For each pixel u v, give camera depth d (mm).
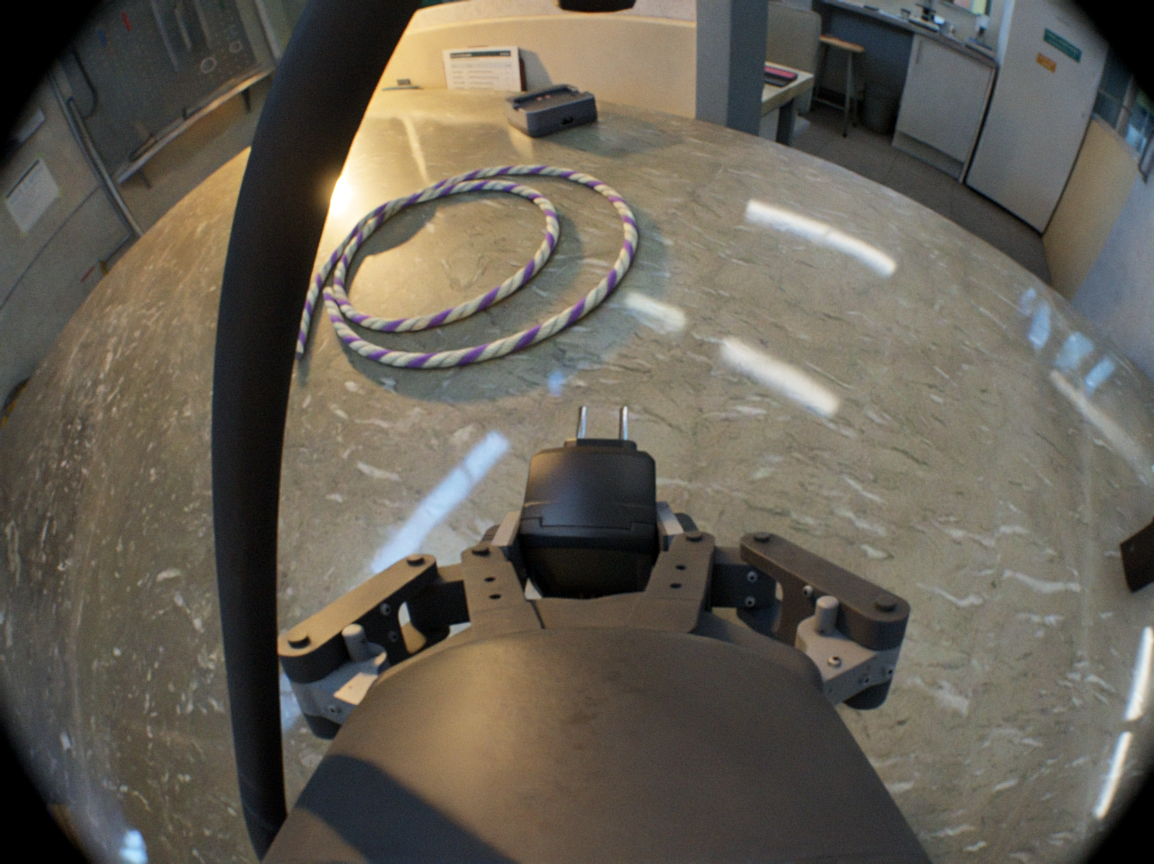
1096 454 209
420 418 276
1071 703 132
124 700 178
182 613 217
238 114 1114
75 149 591
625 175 402
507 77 672
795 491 231
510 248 354
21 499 292
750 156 417
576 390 276
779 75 832
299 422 286
